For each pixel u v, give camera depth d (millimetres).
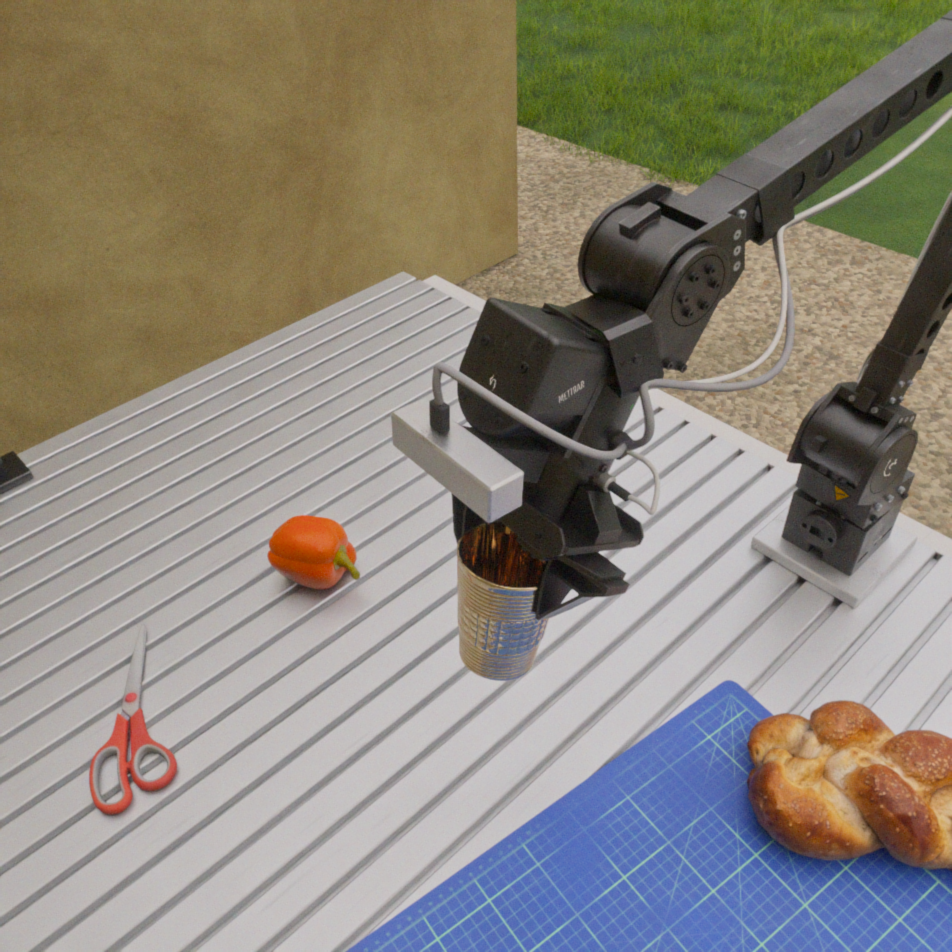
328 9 2357
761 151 541
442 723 834
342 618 934
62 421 2390
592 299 534
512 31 2833
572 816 757
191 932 702
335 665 889
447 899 710
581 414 502
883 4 5615
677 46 5262
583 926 690
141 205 2257
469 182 3018
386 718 841
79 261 2215
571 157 4033
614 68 4842
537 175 3903
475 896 711
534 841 742
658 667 871
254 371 1285
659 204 533
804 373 2722
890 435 806
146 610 955
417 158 2810
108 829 770
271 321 2717
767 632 896
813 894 700
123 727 834
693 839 738
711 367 2767
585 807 763
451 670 879
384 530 1037
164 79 2147
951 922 680
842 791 713
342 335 1346
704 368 2755
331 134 2548
